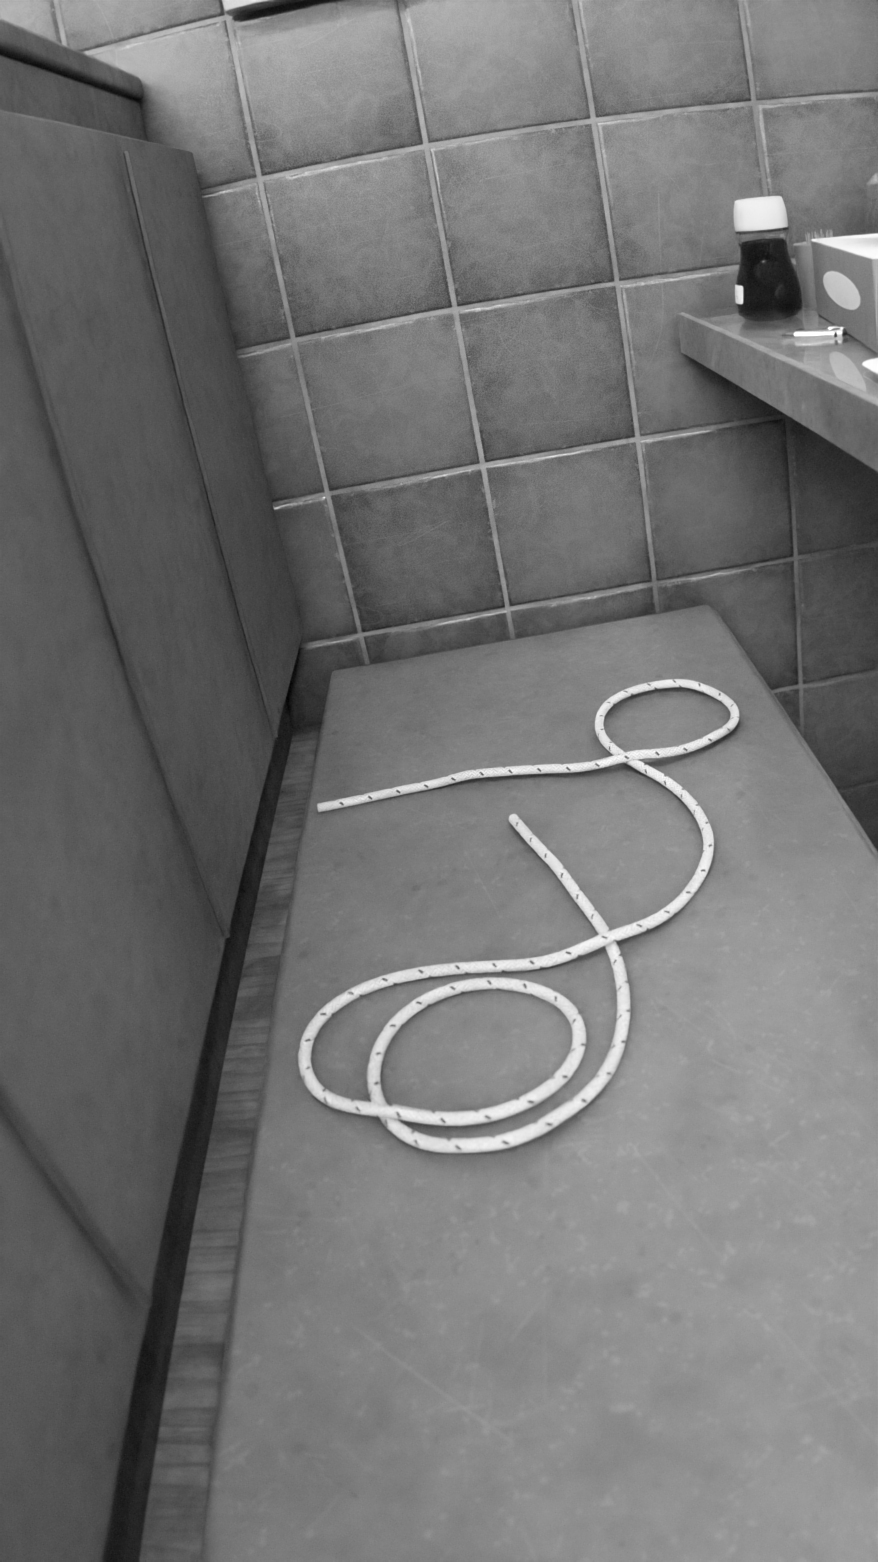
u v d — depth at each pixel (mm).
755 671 886
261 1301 402
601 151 862
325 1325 388
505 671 967
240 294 893
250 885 793
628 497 995
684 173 872
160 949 470
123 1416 304
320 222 872
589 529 1006
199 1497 360
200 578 664
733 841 670
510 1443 327
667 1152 451
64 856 387
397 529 994
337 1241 430
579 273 905
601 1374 350
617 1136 466
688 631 980
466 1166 463
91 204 543
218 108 823
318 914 672
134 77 781
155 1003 448
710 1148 448
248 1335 385
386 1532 296
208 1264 487
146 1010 436
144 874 470
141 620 532
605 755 800
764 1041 505
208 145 836
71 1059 352
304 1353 375
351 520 987
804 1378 330
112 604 477
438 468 972
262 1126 504
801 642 1074
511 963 589
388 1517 302
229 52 804
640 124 852
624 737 820
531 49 820
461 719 895
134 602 526
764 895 614
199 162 841
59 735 404
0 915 325
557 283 908
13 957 328
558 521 1001
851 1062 478
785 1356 341
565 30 814
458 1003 573
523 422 959
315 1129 498
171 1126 432
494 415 955
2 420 395
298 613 1000
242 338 909
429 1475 318
